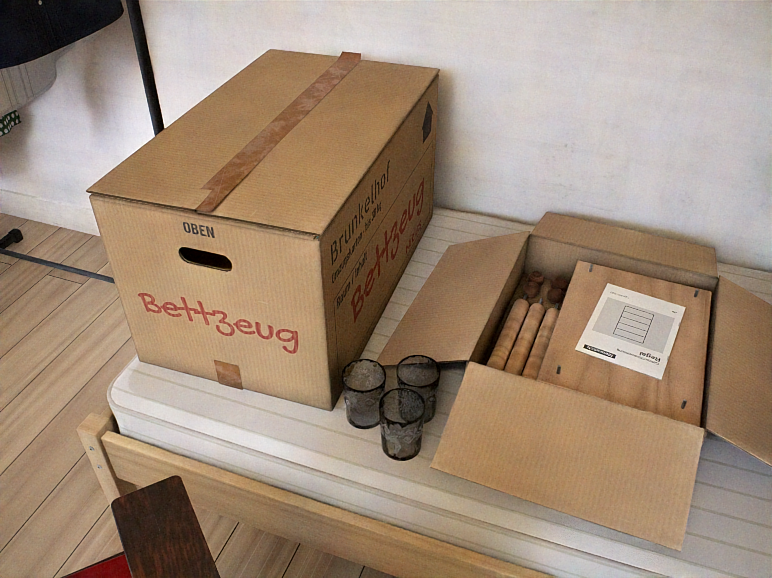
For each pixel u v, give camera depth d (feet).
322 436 3.763
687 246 4.788
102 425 4.104
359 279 3.886
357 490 3.596
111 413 4.243
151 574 2.183
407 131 4.239
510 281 4.411
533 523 3.350
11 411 5.619
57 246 7.473
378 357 4.102
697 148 4.801
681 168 4.927
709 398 3.478
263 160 3.680
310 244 3.189
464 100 5.212
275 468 3.747
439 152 5.553
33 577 4.481
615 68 4.679
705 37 4.358
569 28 4.630
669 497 3.197
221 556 4.625
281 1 5.248
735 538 3.256
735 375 3.672
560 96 4.933
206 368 4.021
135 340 4.083
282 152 3.748
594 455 3.351
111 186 3.478
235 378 3.984
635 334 3.964
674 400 3.578
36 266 7.188
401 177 4.321
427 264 4.985
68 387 5.836
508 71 4.959
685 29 4.373
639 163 5.018
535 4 4.615
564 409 3.496
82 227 7.639
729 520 3.334
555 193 5.405
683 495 3.192
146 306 3.851
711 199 4.982
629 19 4.460
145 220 3.441
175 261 3.552
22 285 6.936
